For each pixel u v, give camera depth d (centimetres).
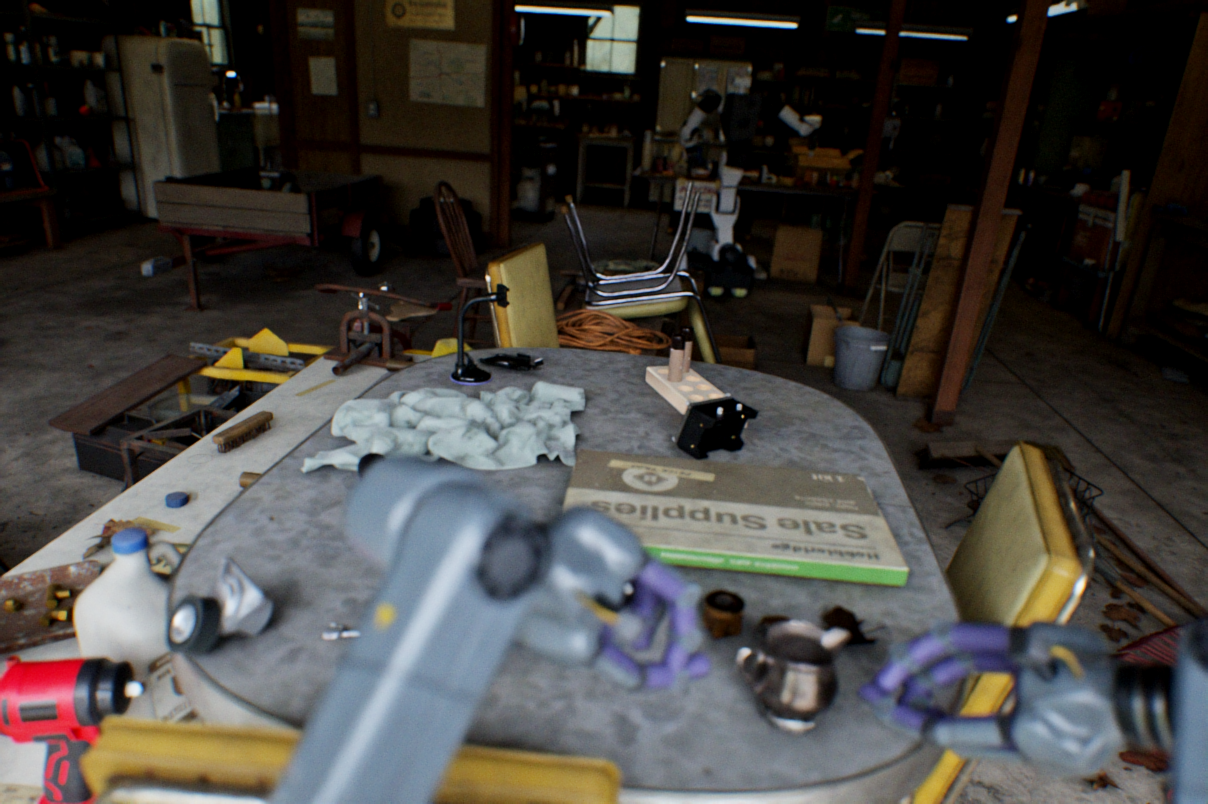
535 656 84.9
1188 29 569.7
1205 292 515.8
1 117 580.3
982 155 878.4
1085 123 698.4
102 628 101.6
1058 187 658.8
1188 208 499.0
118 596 101.7
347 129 673.5
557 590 54.5
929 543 112.3
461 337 158.0
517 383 161.9
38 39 575.6
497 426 134.5
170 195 497.9
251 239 502.3
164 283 514.4
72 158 618.5
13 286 485.6
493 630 43.4
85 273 525.5
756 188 607.9
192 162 703.3
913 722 64.6
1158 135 591.9
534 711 77.4
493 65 640.6
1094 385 440.1
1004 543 106.3
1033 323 565.7
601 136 960.5
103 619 101.3
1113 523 281.4
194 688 80.0
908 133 972.3
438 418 130.0
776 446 140.8
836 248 754.8
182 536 158.8
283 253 620.1
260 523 106.0
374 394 151.4
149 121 675.7
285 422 213.3
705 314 324.4
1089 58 663.7
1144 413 402.1
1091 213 564.2
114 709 92.2
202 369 308.7
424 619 41.1
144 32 678.1
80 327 420.4
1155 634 213.6
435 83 652.2
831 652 78.3
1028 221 683.7
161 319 442.5
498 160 669.0
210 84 717.5
